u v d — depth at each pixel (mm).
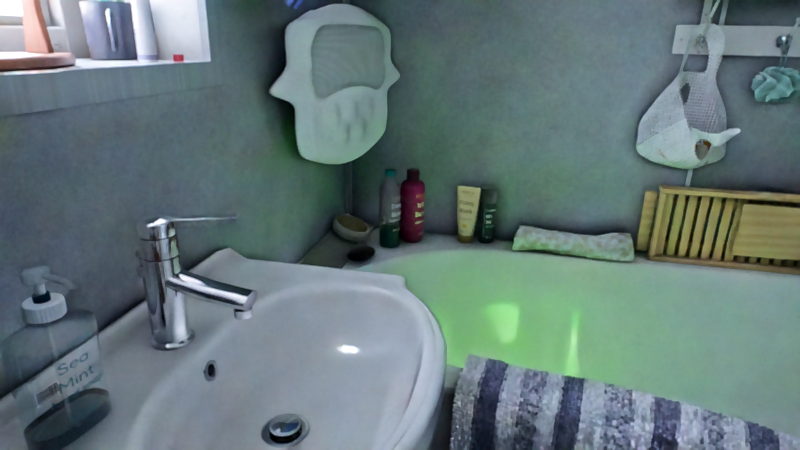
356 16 1256
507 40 1461
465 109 1547
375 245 1574
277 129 1172
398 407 704
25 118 569
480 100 1529
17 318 582
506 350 1615
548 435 885
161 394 612
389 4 1497
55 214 618
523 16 1433
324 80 1171
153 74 757
